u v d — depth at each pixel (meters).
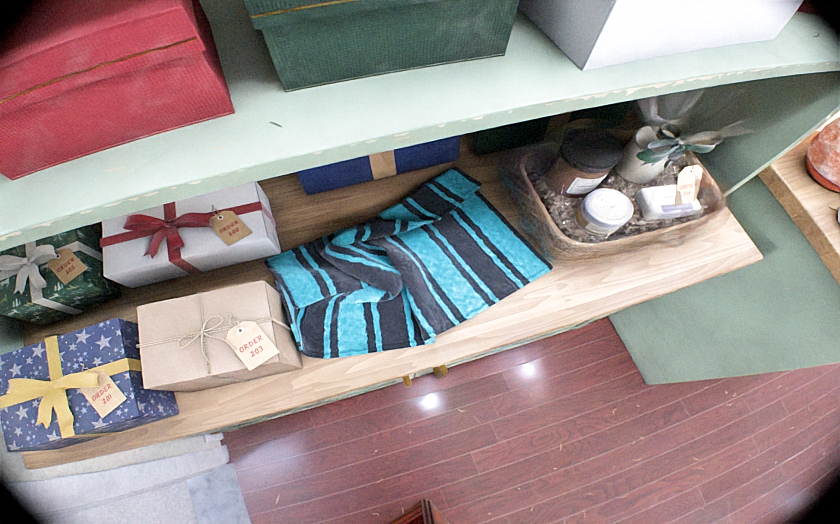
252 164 0.256
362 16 0.239
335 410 1.330
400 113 0.276
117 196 0.245
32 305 0.533
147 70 0.218
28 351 0.486
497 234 0.677
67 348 0.490
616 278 0.653
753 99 0.557
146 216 0.580
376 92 0.283
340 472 1.250
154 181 0.250
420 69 0.294
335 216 0.691
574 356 1.419
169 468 0.923
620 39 0.275
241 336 0.481
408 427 1.312
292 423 1.309
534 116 0.297
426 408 1.338
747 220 0.801
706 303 0.995
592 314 0.627
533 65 0.299
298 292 0.601
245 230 0.597
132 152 0.259
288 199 0.703
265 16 0.218
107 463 0.748
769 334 0.833
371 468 1.257
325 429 1.304
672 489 1.232
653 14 0.258
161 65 0.218
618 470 1.261
